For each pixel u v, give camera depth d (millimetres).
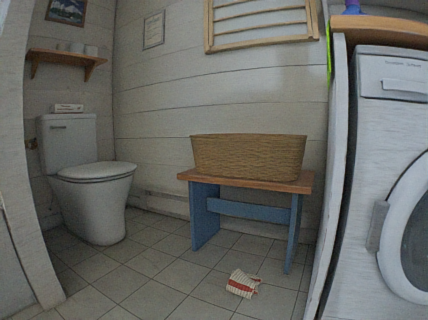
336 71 385
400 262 371
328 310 511
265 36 1031
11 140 494
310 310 507
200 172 1013
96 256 1014
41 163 1139
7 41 400
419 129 344
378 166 404
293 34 963
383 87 346
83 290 747
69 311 615
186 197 1400
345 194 548
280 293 780
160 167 1557
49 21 1031
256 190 1248
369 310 452
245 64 1129
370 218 429
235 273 835
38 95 1116
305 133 1062
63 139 1177
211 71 1231
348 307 482
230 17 1071
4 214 536
